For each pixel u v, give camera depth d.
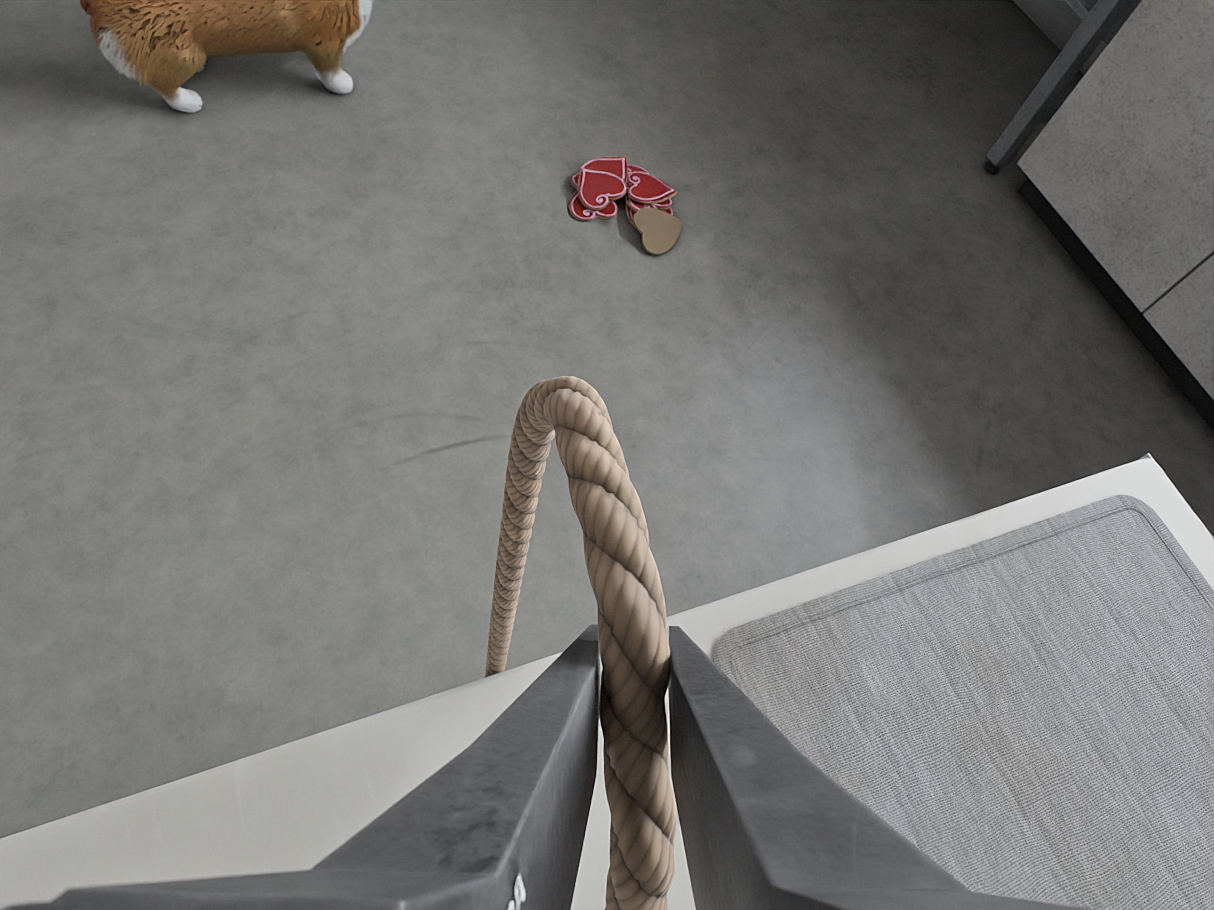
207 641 1.075
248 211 1.463
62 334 1.277
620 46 1.885
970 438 1.447
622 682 0.109
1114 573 0.469
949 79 2.022
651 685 0.110
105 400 1.231
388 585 1.151
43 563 1.095
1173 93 1.395
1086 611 0.453
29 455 1.169
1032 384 1.537
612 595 0.109
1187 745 0.421
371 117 1.636
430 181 1.570
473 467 1.267
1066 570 0.465
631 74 1.837
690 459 1.335
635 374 1.407
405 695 1.079
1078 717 0.420
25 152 1.454
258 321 1.345
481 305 1.433
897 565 0.452
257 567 1.136
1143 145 1.465
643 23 1.945
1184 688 0.438
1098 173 1.558
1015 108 2.000
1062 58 1.611
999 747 0.406
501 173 1.610
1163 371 1.608
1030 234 1.762
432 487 1.239
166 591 1.100
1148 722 0.425
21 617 1.056
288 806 0.347
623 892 0.117
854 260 1.636
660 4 1.998
